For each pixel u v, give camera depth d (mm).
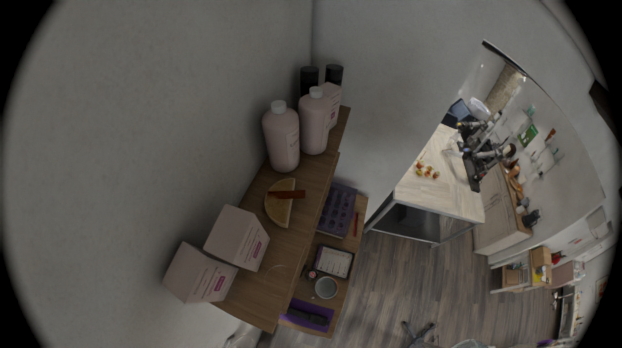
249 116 393
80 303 62
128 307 144
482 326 1195
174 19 122
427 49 450
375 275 1769
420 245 1944
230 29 219
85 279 81
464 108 2630
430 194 1293
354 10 433
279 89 490
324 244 1075
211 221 361
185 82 193
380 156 983
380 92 679
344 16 464
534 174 1158
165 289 235
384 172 1077
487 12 210
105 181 118
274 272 377
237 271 371
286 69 482
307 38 531
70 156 68
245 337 865
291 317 844
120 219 145
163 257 230
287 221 426
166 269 238
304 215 458
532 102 1106
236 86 307
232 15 204
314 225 753
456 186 1346
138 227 176
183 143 233
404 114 717
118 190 139
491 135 2212
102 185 115
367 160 1047
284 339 1380
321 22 507
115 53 79
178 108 200
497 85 2388
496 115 2641
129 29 78
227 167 373
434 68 495
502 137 1901
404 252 1904
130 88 118
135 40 93
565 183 596
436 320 1400
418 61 503
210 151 302
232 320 601
